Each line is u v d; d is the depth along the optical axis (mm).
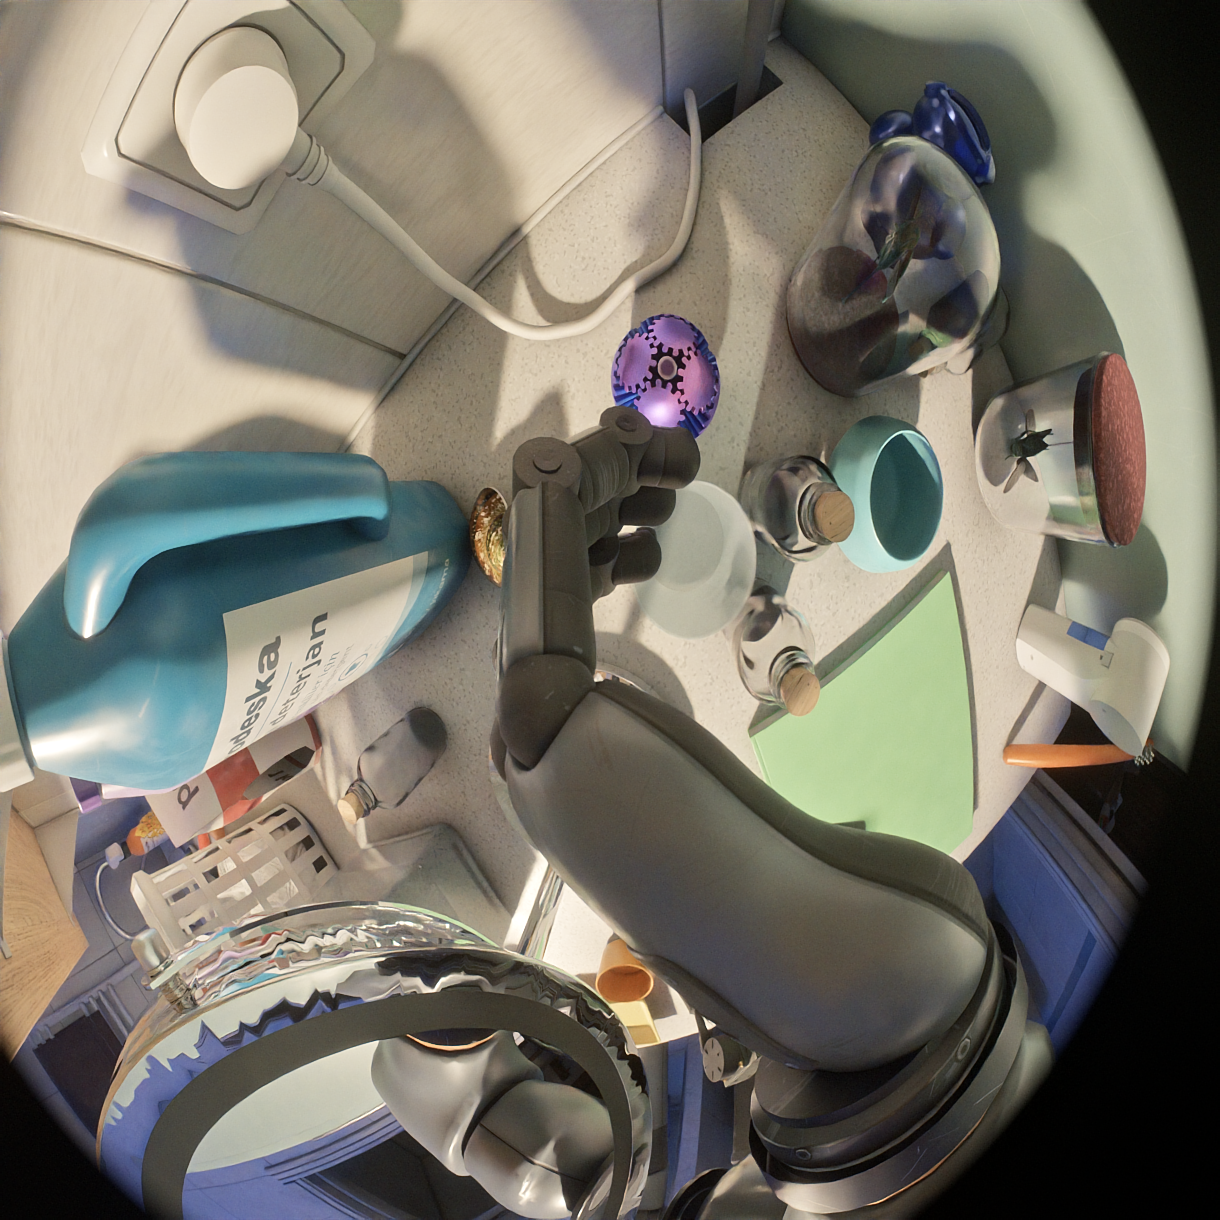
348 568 149
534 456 93
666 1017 237
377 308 218
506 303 253
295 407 227
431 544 212
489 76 138
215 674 88
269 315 163
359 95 111
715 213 208
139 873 162
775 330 202
